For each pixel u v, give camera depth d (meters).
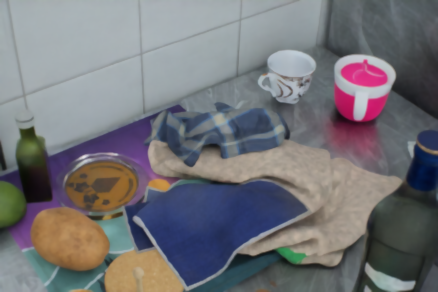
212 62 1.154
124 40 1.007
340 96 1.060
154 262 0.836
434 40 1.063
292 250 0.844
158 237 0.849
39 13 0.890
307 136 1.056
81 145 1.020
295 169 0.895
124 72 1.043
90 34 0.962
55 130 1.020
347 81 1.029
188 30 1.077
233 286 0.821
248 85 1.161
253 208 0.838
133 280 0.813
